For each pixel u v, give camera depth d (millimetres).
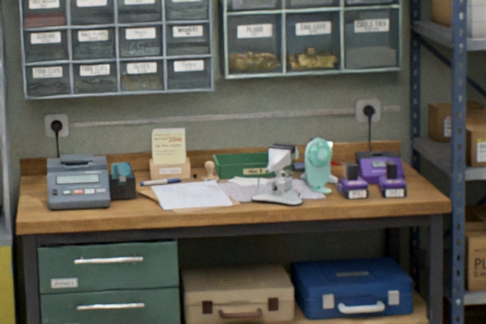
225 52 4422
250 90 4603
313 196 4156
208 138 4631
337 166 4557
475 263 4219
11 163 4627
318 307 4214
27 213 4122
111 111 4602
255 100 4610
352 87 4611
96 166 4275
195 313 4211
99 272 4089
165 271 4095
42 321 4114
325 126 4635
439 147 4456
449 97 4629
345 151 4630
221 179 4446
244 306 4208
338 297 4211
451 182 4152
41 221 4032
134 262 4086
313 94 4612
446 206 4060
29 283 4099
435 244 4114
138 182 4455
